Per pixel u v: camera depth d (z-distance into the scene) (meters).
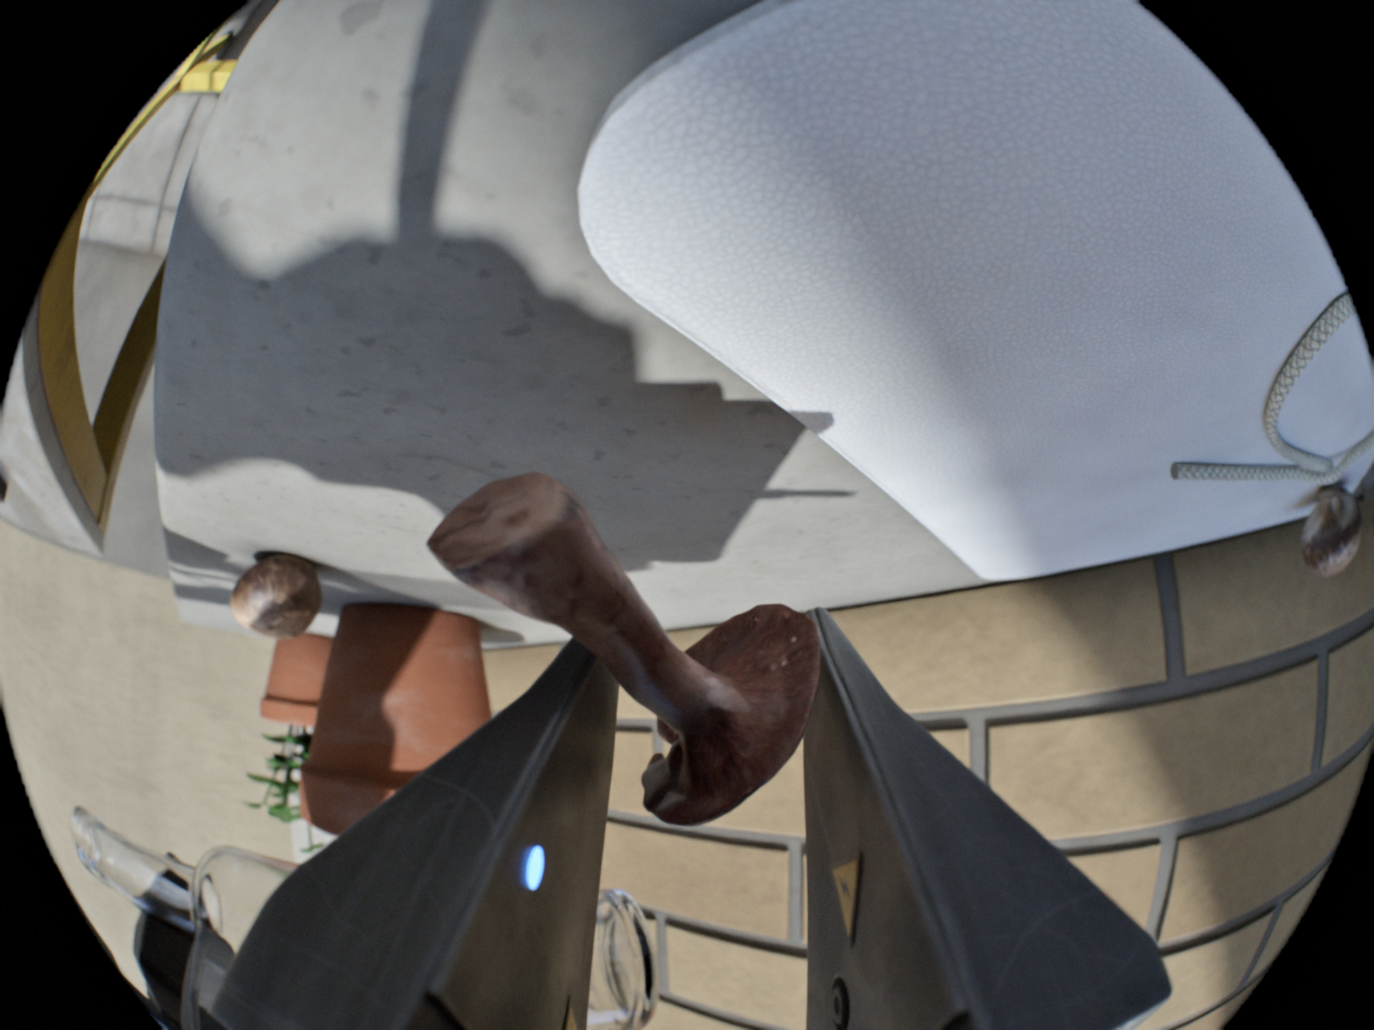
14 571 0.278
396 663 0.296
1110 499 0.138
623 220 0.056
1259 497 0.125
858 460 0.120
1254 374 0.063
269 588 0.186
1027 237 0.053
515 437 0.116
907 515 0.168
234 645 0.726
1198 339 0.061
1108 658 0.227
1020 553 0.199
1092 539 0.180
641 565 0.226
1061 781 0.229
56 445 0.103
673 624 0.388
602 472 0.136
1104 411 0.091
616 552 0.206
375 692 0.285
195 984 0.062
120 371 0.225
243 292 0.059
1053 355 0.076
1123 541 0.183
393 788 0.262
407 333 0.078
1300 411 0.067
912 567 0.236
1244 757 0.158
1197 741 0.183
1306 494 0.114
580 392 0.100
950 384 0.088
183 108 0.264
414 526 0.172
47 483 0.107
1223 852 0.149
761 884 0.325
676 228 0.057
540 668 0.509
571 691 0.069
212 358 0.071
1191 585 0.202
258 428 0.099
